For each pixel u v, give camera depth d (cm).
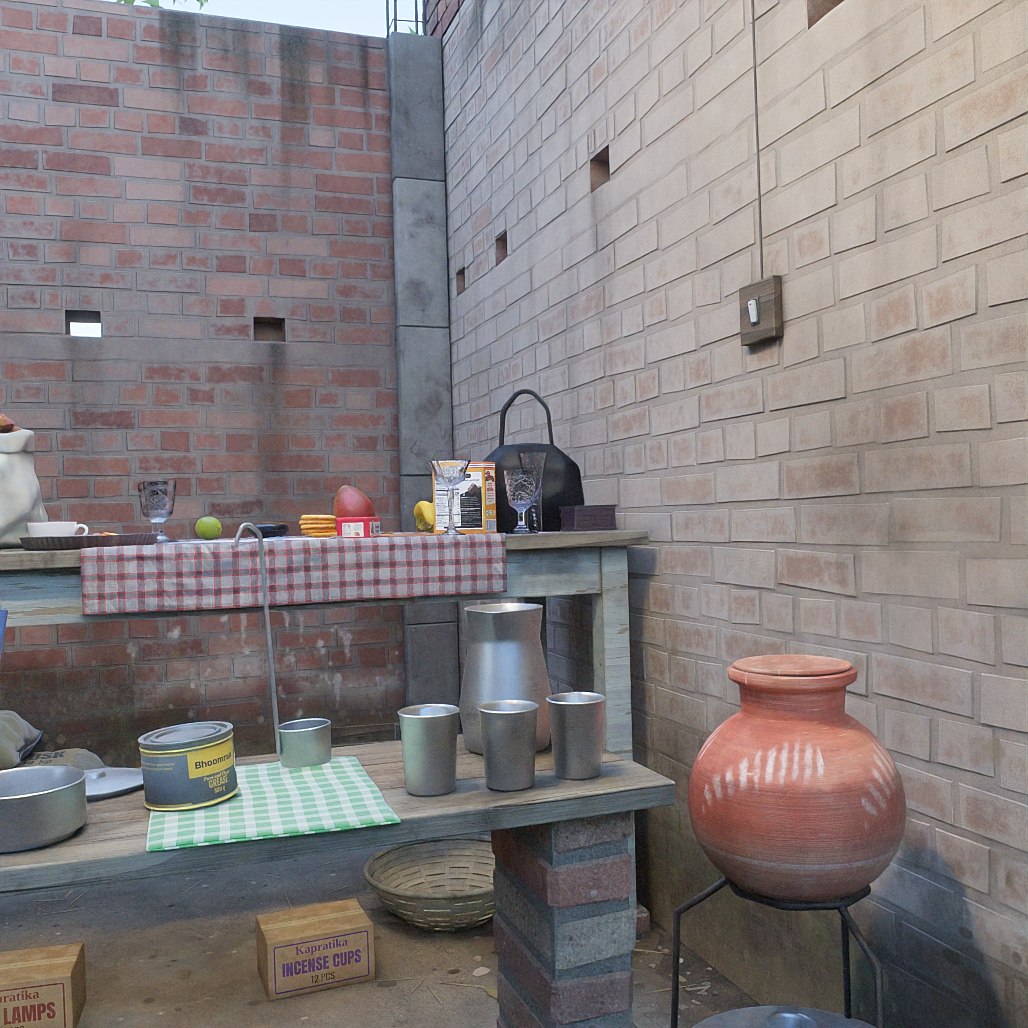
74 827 98.3
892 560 164.4
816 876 129.9
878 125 164.9
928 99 154.0
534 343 318.4
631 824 119.7
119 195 370.9
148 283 374.0
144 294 373.6
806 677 135.1
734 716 145.5
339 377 398.5
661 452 239.9
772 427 196.0
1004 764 143.4
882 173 164.4
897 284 162.2
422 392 403.0
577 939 116.4
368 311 403.1
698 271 221.7
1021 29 137.0
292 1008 209.3
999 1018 145.3
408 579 216.9
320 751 123.7
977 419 146.7
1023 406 138.7
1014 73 138.2
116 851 94.4
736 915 212.4
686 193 225.4
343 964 218.7
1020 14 137.0
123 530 370.0
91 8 368.1
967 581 149.3
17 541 225.9
